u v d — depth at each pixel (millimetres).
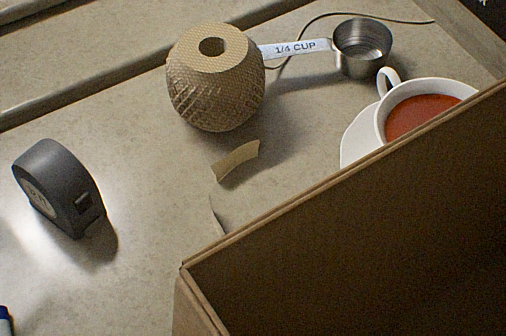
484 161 409
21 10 722
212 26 611
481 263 551
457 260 515
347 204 345
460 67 677
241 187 605
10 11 718
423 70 676
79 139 641
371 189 348
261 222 313
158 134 641
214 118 609
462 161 390
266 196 599
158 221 588
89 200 554
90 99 669
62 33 722
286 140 633
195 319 295
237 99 595
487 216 483
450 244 480
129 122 651
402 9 726
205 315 289
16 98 673
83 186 550
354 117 645
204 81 584
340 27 676
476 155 396
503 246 554
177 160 624
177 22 726
